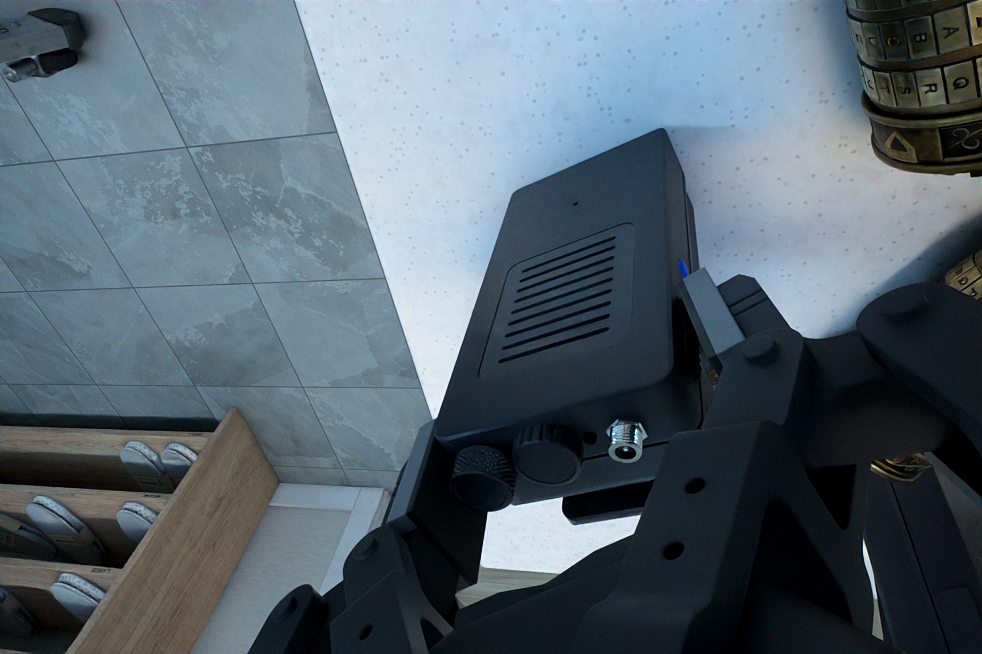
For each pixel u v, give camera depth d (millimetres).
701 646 58
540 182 221
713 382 260
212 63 1056
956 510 234
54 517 1512
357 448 1639
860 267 222
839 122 194
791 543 81
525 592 89
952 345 75
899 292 86
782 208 214
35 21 1002
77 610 1358
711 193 216
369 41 206
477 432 137
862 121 193
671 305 134
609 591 78
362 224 1200
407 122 220
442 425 143
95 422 1795
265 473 1733
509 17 193
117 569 1298
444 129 219
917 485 243
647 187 178
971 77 139
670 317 131
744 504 70
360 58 210
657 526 73
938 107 147
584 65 198
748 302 120
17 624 1489
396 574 102
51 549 1639
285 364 1489
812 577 83
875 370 87
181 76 1081
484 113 213
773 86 191
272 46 1018
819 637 59
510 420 133
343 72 214
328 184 1159
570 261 170
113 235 1337
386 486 1721
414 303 271
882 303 86
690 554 67
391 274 264
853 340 94
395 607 92
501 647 82
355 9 200
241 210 1233
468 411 142
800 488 80
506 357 151
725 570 64
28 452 1769
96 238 1352
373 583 111
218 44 1033
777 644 60
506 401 138
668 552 70
